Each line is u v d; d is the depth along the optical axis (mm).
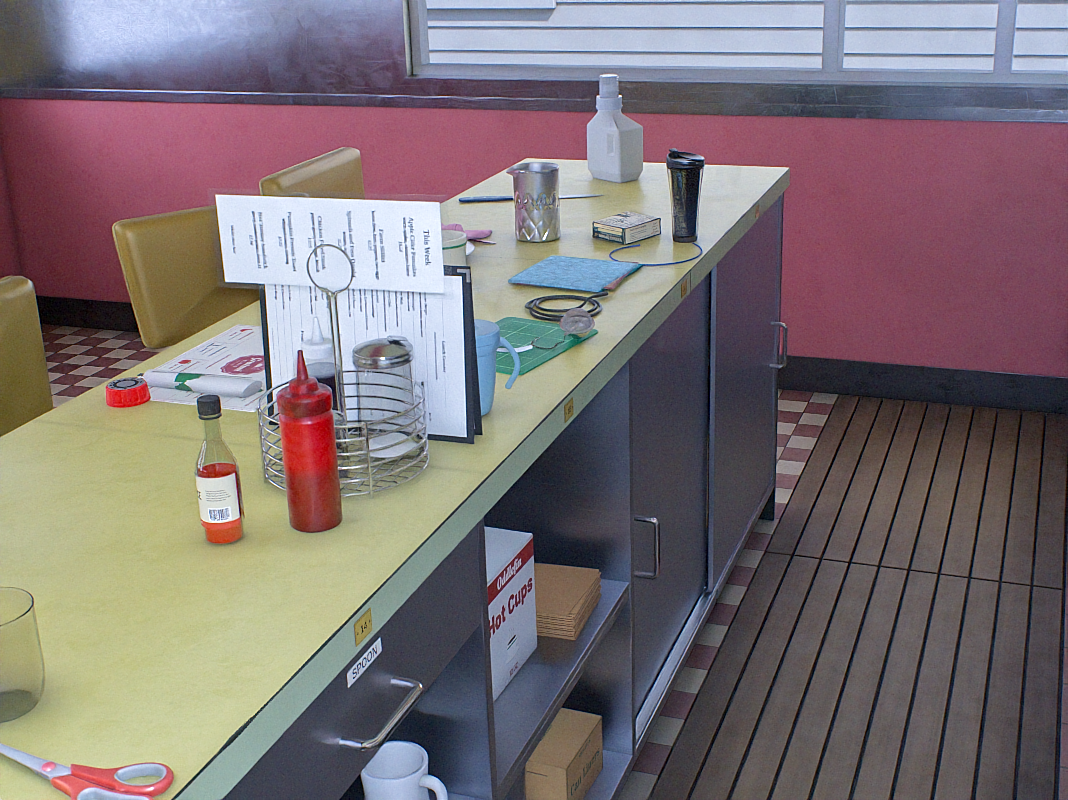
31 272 5627
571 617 2244
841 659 3081
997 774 2674
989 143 4208
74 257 5528
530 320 2306
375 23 4757
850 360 4579
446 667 1822
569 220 2980
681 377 2758
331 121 4939
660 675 2793
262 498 1675
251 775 1264
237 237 1690
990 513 3747
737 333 3114
